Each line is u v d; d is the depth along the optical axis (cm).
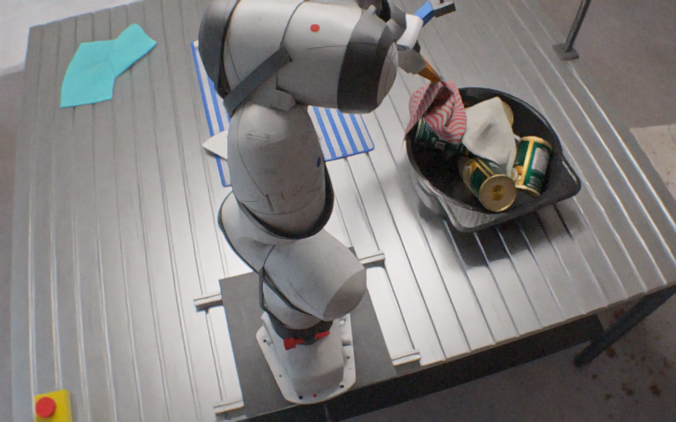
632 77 274.1
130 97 146.7
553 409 185.9
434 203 125.8
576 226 128.6
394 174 135.1
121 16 164.8
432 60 158.0
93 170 133.8
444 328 114.8
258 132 57.1
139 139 139.1
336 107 59.7
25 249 121.5
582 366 194.2
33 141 138.4
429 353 111.9
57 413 97.3
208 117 142.8
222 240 124.4
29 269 118.8
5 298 201.5
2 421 176.6
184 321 114.1
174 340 111.7
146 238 125.5
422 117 125.5
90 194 130.0
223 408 102.8
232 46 57.2
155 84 149.4
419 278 120.8
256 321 111.9
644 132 192.6
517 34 163.7
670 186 180.0
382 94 58.7
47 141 138.3
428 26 164.1
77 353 109.2
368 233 126.4
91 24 162.9
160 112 144.0
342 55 55.4
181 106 145.2
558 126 144.8
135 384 106.5
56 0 297.7
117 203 129.0
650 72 276.8
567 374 192.6
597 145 141.8
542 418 184.2
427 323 115.3
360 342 110.2
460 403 187.0
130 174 133.3
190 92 147.9
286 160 58.0
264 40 56.0
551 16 297.0
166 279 118.9
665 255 124.8
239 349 108.6
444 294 118.9
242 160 58.4
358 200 132.4
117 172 135.0
